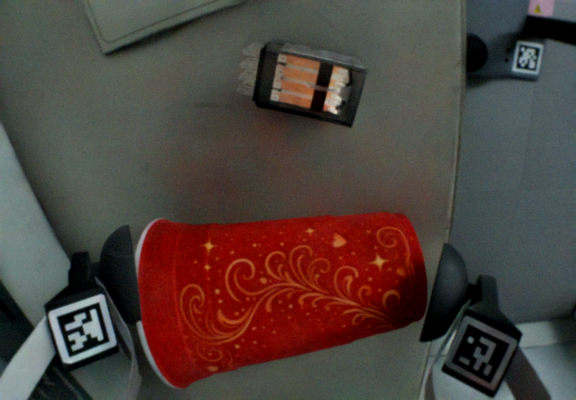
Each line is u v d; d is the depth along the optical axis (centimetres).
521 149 82.1
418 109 13.8
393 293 12.9
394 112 14.0
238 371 26.1
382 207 16.7
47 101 15.9
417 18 11.8
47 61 14.7
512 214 93.1
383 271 12.9
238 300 13.1
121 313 12.4
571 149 78.8
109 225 19.8
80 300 10.0
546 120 76.4
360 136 14.9
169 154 16.7
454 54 12.3
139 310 12.3
